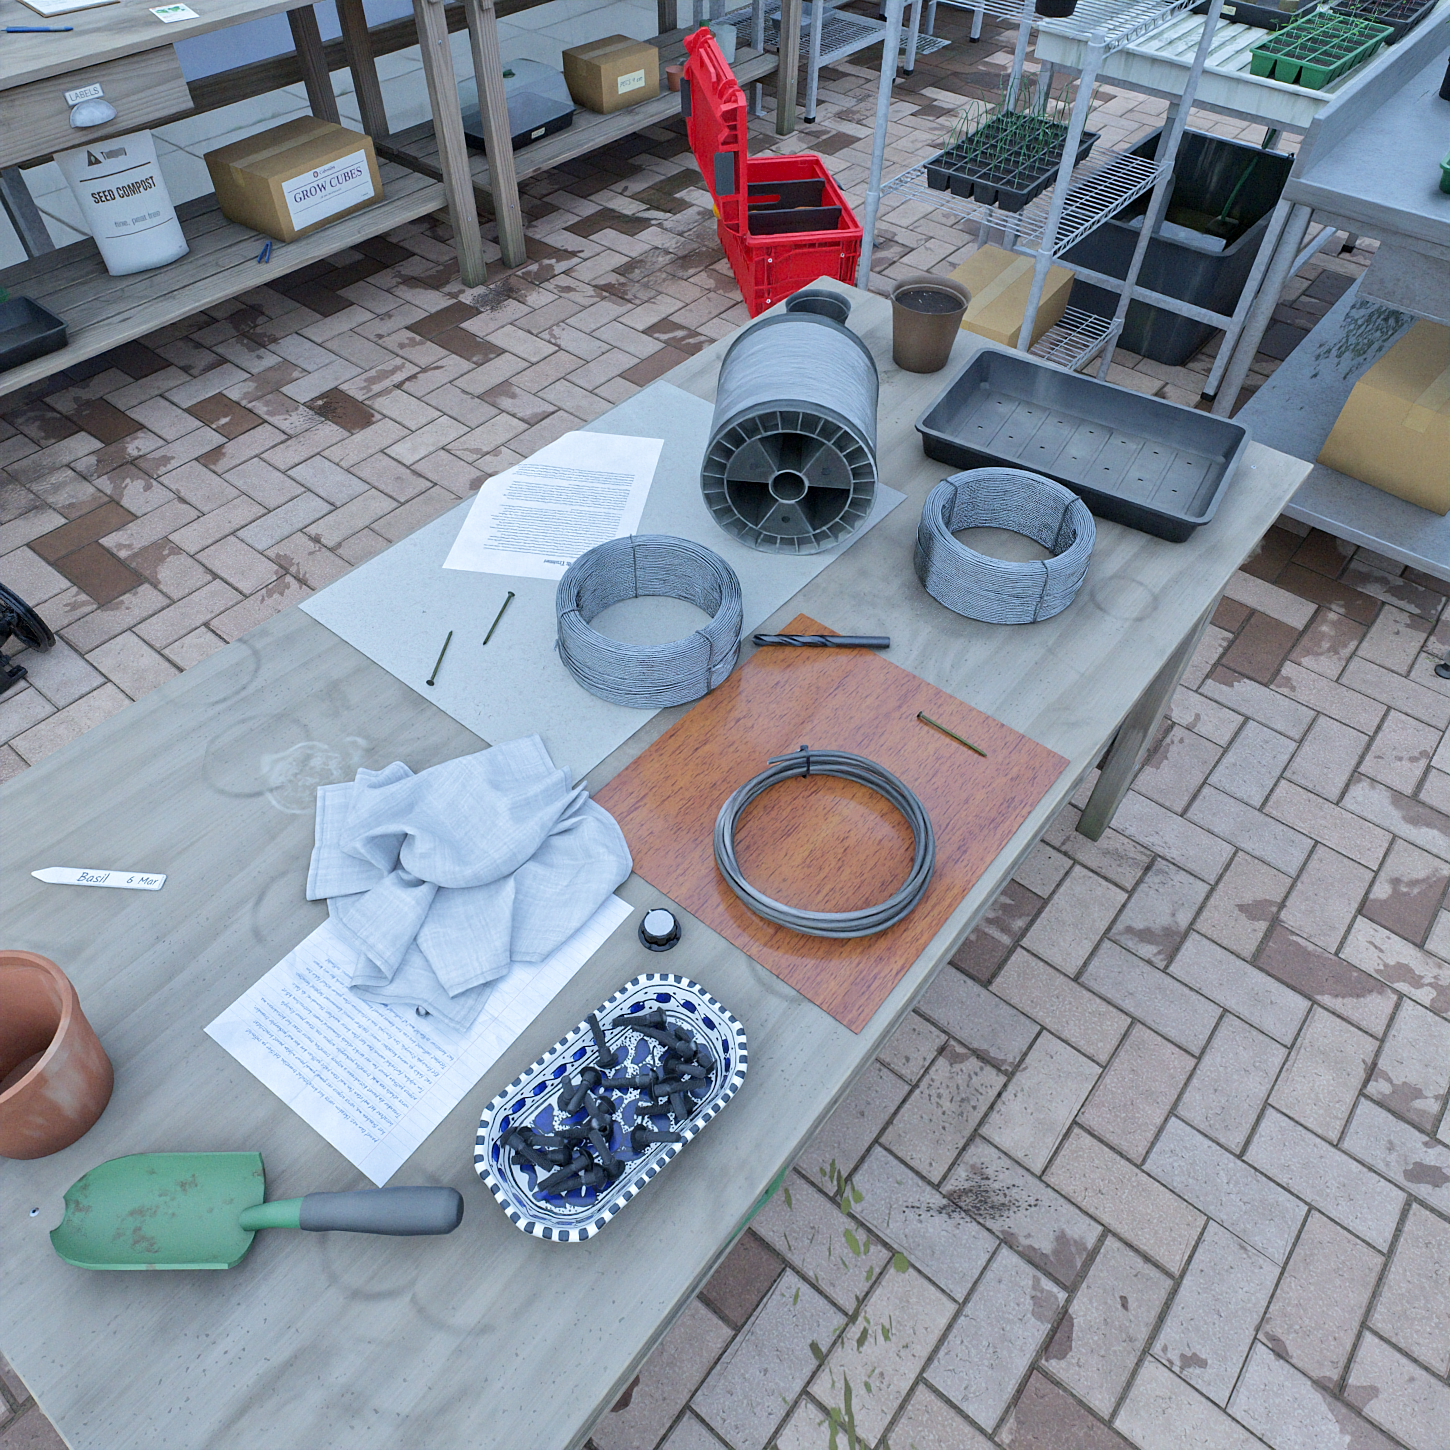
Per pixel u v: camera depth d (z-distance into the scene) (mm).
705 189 3811
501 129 3103
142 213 2729
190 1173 775
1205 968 1810
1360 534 2210
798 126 4206
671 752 1064
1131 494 1353
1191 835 1991
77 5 2370
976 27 4834
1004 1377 1412
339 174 2962
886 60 2195
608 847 964
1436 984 1799
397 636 1165
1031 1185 1572
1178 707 2203
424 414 2855
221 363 3003
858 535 1291
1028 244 3568
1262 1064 1701
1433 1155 1611
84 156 2608
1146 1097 1662
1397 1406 1396
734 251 3328
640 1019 852
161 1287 743
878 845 995
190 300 2713
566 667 1138
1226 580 1254
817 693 1120
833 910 948
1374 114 2091
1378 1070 1697
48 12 2337
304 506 2590
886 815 1017
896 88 4493
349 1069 846
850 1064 857
